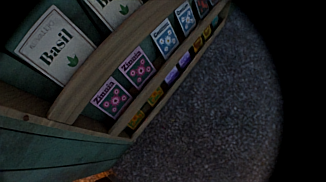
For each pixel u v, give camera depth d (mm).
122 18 167
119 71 305
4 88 113
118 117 353
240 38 781
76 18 151
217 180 634
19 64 128
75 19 151
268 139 575
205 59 842
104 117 380
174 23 334
